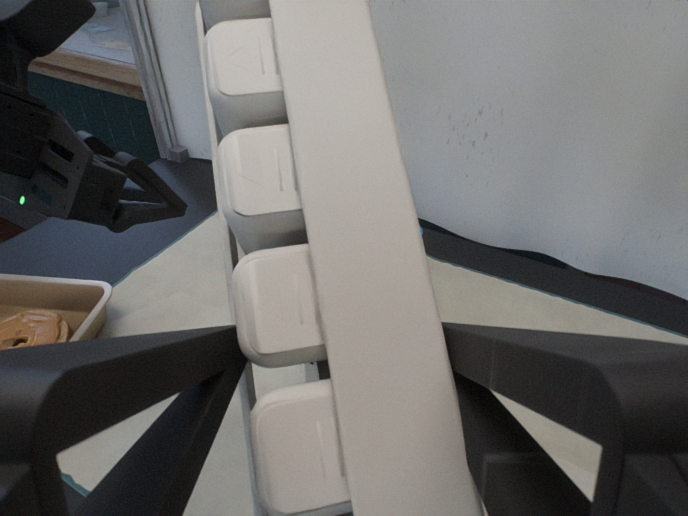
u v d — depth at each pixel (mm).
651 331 617
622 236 660
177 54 876
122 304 658
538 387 67
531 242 743
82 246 765
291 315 106
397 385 100
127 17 834
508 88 618
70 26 274
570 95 596
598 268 701
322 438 100
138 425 510
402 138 750
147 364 73
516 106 625
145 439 92
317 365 155
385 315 104
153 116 949
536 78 596
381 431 97
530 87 605
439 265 724
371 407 98
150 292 676
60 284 624
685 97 535
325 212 108
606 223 657
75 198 263
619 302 661
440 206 786
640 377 52
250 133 117
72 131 275
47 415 52
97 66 1105
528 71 595
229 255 134
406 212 110
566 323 628
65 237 784
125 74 1069
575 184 661
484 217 741
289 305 107
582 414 57
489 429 94
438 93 684
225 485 459
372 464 96
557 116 615
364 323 103
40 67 1333
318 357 107
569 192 672
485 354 85
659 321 632
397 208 110
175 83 914
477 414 97
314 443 100
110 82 1206
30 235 789
